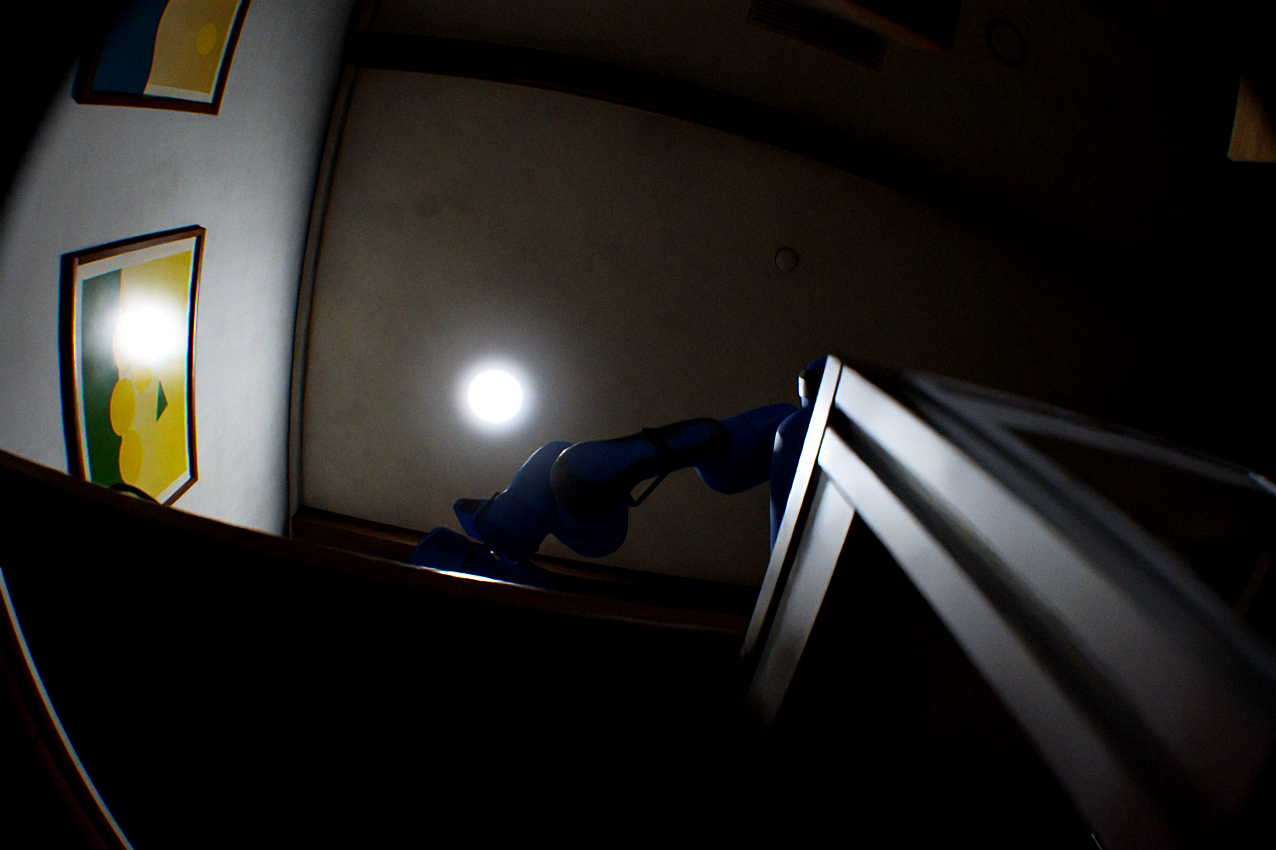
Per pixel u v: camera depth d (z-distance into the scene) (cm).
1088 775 8.6
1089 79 223.0
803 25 209.9
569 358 253.5
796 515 25.3
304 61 158.4
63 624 35.3
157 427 133.6
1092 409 293.2
